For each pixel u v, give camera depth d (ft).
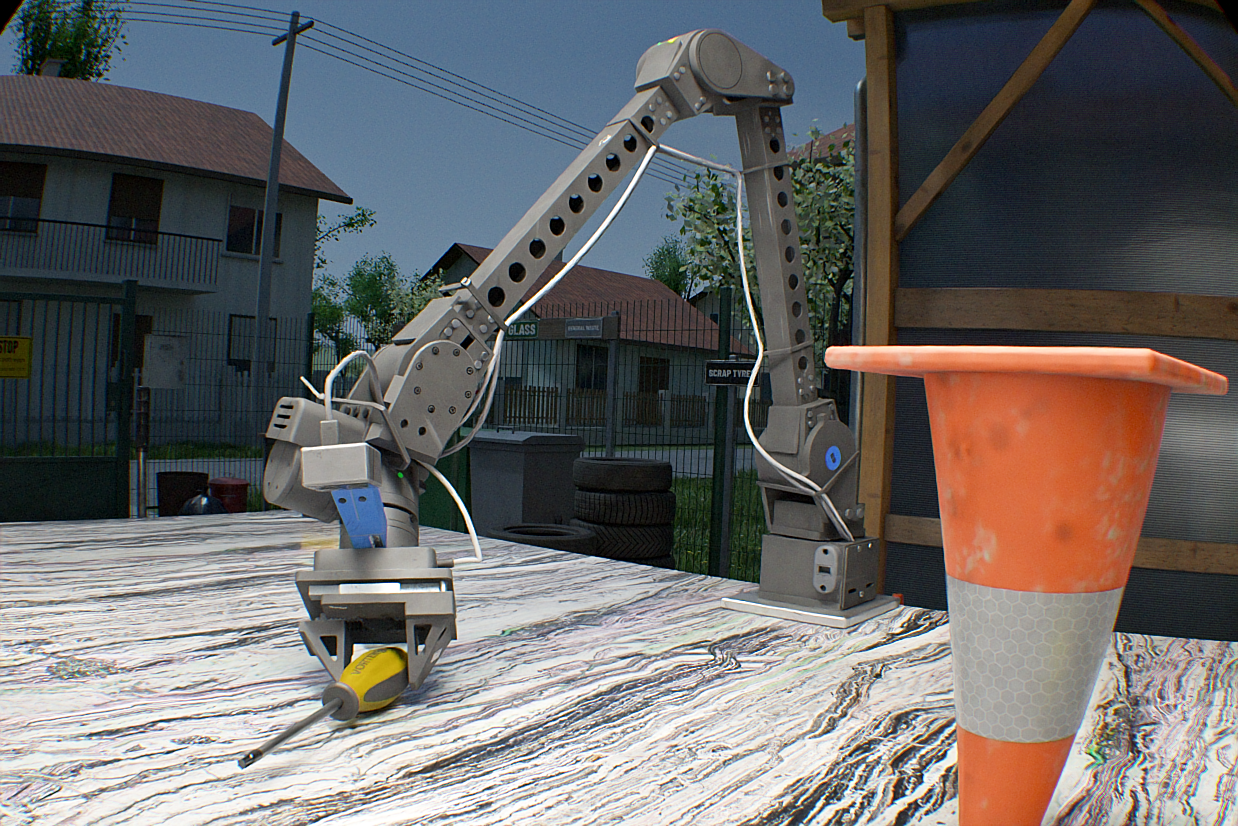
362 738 1.802
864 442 12.245
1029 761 1.093
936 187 11.685
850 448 3.135
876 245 12.097
